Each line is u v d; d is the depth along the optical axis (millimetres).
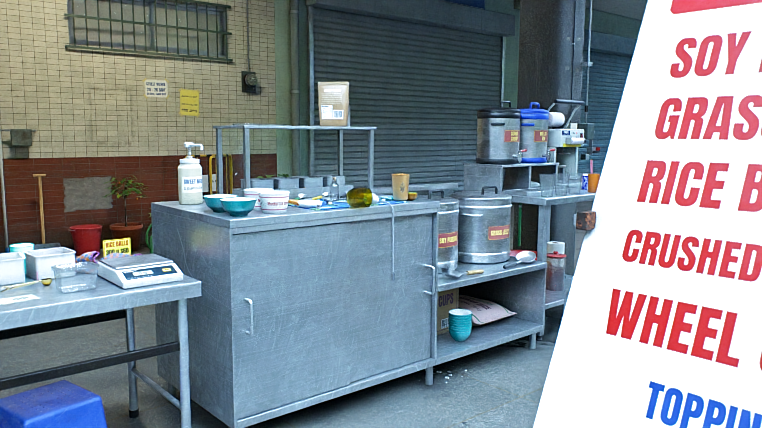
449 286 2930
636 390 1282
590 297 1415
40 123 5892
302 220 2371
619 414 1291
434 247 2865
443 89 9197
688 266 1287
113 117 6305
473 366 3197
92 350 3402
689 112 1389
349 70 8082
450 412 2669
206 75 6886
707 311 1235
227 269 2220
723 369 1183
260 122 7364
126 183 6149
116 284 2078
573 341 1411
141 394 2835
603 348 1358
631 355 1311
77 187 6153
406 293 2795
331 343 2532
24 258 2103
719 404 1170
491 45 9791
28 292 1993
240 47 7111
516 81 10282
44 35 5843
